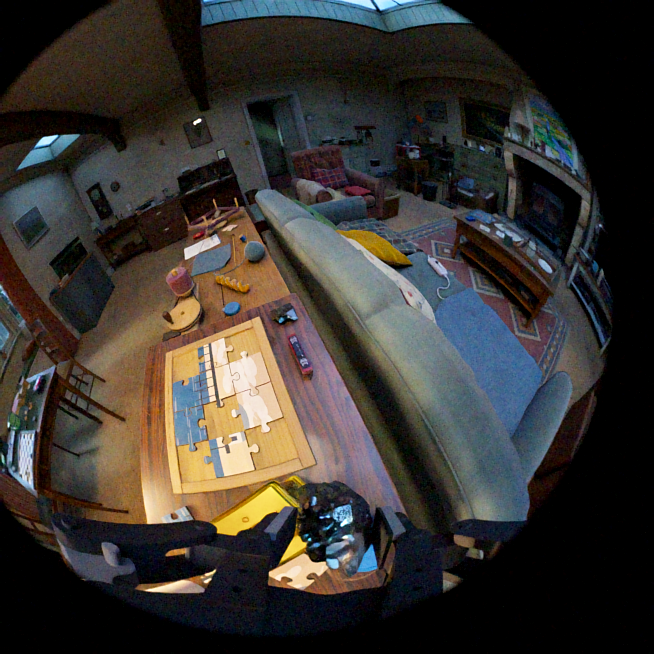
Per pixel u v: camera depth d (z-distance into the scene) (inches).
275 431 11.82
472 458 5.94
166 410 14.04
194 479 9.97
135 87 53.09
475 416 7.64
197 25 19.70
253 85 95.91
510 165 44.11
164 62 42.66
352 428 10.86
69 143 62.21
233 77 88.17
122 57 23.09
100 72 23.70
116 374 61.94
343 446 10.20
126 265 140.70
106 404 52.61
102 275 106.64
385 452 18.14
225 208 51.38
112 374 62.33
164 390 15.96
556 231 31.19
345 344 26.18
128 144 98.30
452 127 86.74
